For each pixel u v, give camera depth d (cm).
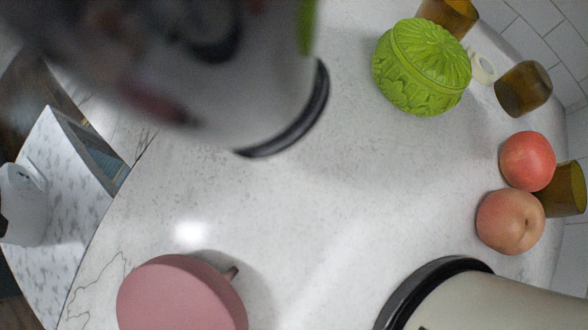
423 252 19.9
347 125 22.5
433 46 17.1
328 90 10.3
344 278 18.9
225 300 13.1
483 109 25.3
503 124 25.2
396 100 21.5
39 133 28.7
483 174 22.7
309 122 9.8
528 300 8.3
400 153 22.2
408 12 28.8
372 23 26.9
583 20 14.1
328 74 10.5
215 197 19.7
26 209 20.6
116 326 15.2
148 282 12.4
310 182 20.8
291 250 19.2
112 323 15.2
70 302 14.8
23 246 22.1
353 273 19.0
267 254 18.9
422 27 17.6
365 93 23.6
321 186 20.8
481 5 29.3
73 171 28.0
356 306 18.3
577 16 14.7
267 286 18.2
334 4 27.3
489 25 31.6
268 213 19.8
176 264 13.3
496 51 29.9
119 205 18.5
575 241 18.4
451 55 17.1
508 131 25.0
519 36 28.1
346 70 24.2
